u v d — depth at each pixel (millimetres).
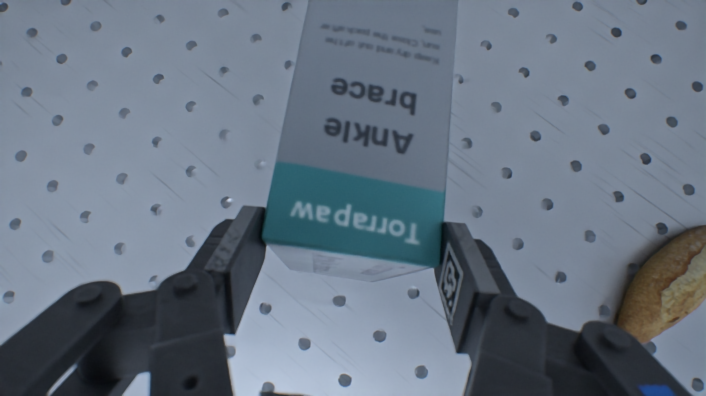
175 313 77
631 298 340
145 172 385
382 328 354
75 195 381
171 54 409
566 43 404
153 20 416
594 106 391
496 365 65
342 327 354
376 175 127
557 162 381
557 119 389
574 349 83
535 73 399
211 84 401
